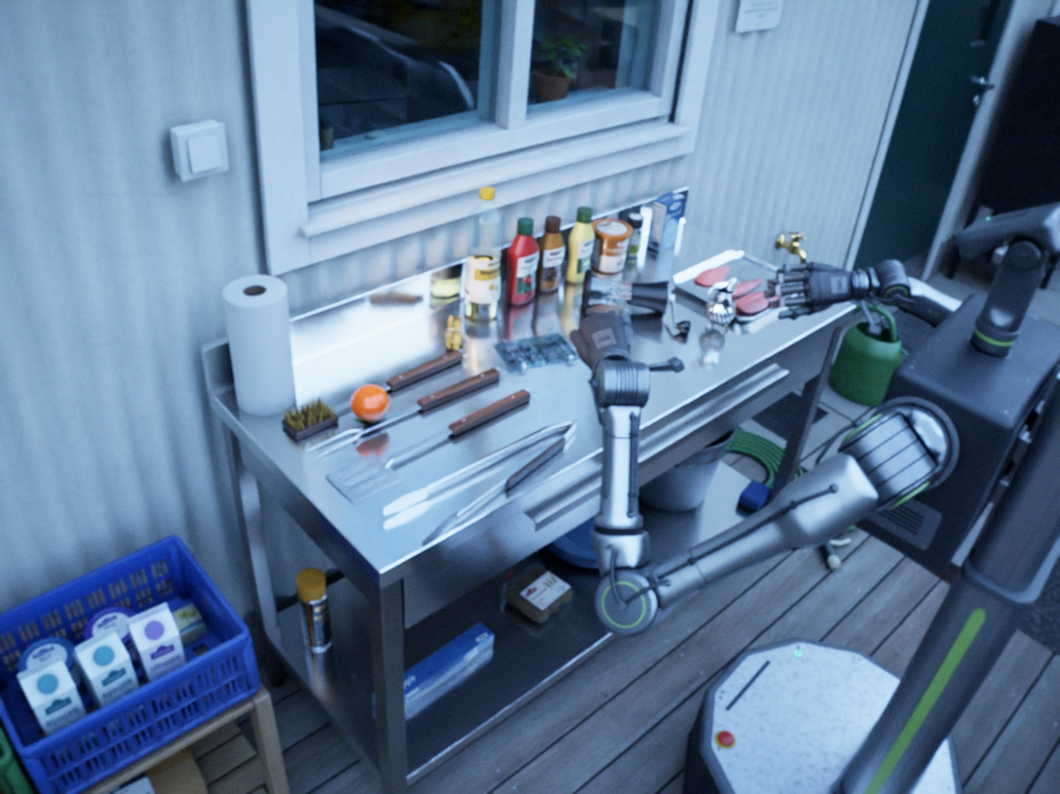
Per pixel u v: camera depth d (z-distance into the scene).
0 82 1.173
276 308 1.489
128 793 1.636
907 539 1.295
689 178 2.477
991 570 1.300
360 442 1.557
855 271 1.793
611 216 2.210
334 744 2.021
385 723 1.582
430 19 4.114
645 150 2.225
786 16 2.400
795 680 1.954
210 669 1.583
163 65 1.338
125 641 1.484
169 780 1.669
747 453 3.023
